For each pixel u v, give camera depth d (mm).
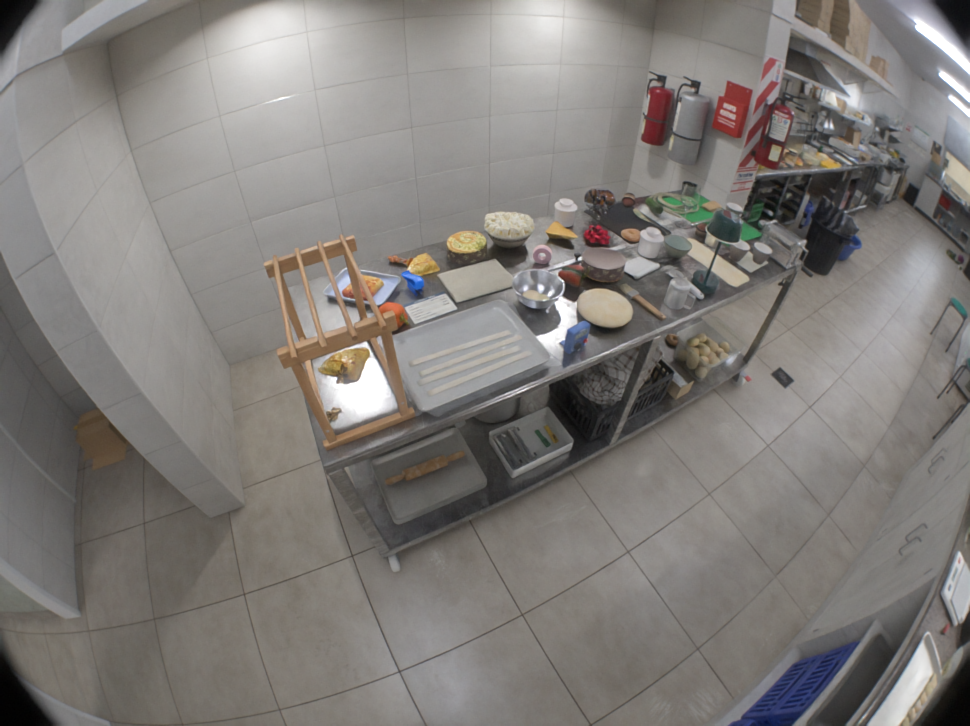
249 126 1564
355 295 1135
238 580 1467
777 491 1756
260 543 1598
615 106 2393
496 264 1512
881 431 1946
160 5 801
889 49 3172
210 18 1138
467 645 1358
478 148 2207
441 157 2146
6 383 1187
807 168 2822
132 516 1593
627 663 1285
